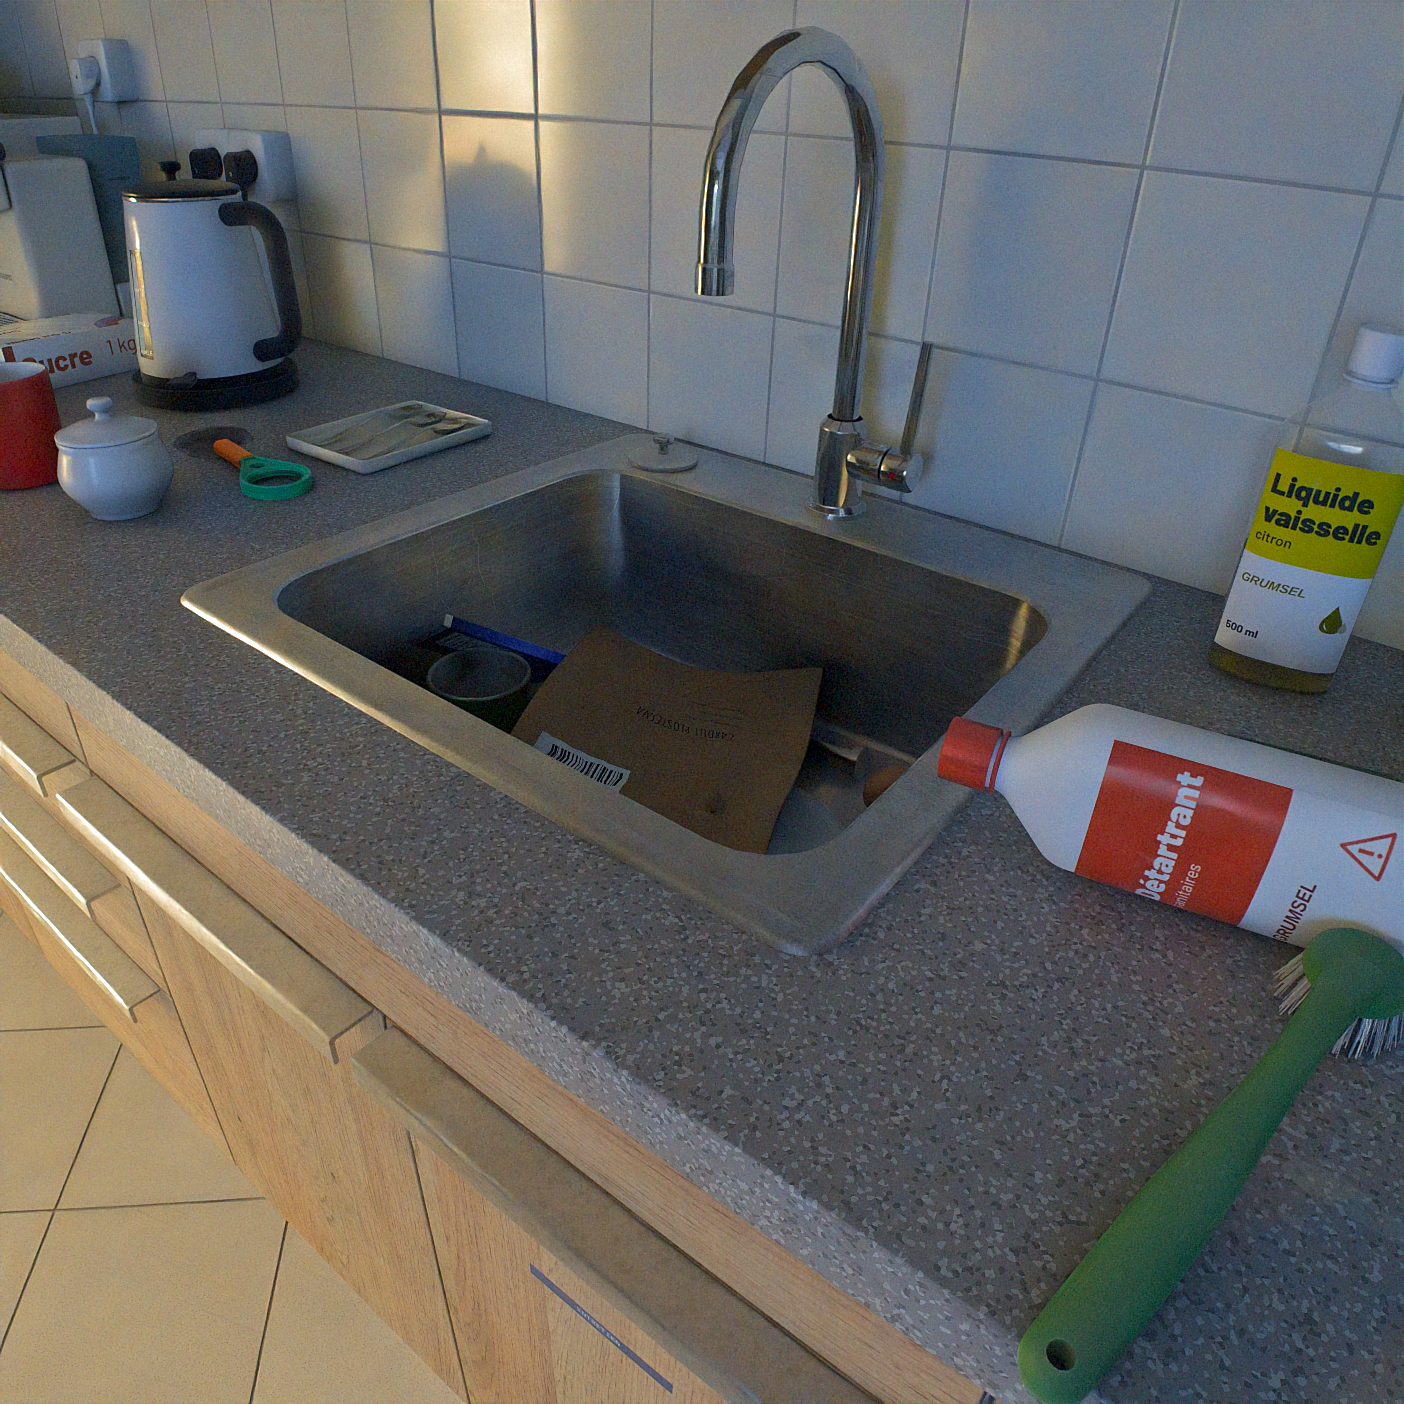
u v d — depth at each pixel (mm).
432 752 554
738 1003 413
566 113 960
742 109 589
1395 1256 324
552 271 1053
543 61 952
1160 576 792
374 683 608
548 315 1082
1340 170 614
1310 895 419
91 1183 1254
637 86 901
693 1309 483
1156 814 437
